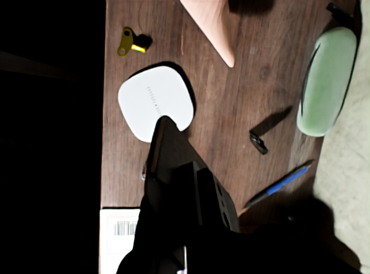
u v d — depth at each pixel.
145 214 0.089
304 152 0.366
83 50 1.003
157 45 0.300
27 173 0.691
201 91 0.321
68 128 0.941
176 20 0.297
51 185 1.113
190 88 0.318
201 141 0.337
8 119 1.022
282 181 0.363
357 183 0.302
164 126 0.110
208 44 0.309
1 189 0.578
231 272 0.052
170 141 0.106
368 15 0.305
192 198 0.079
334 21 0.326
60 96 1.031
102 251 0.350
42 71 0.626
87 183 1.136
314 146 0.366
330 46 0.296
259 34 0.315
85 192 1.148
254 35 0.315
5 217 1.116
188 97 0.315
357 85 0.314
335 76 0.302
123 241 0.351
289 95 0.341
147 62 0.303
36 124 1.043
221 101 0.328
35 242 1.165
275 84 0.334
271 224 0.057
